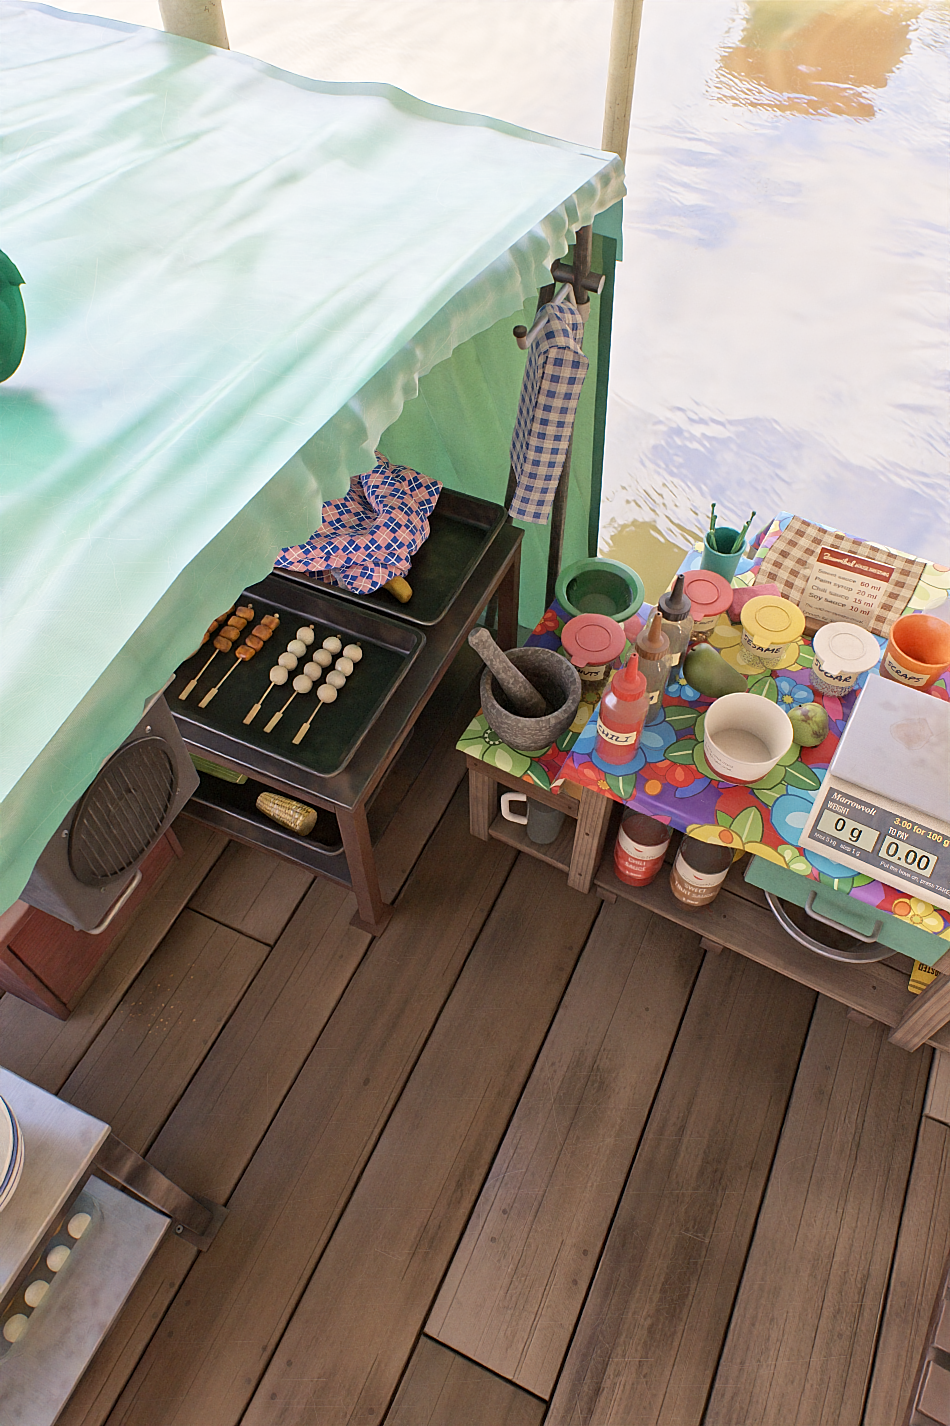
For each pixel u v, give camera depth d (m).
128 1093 1.523
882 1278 1.371
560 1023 1.583
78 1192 0.999
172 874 1.741
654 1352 1.323
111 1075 1.539
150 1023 1.586
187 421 0.758
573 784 1.663
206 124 1.176
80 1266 1.236
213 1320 1.347
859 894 1.280
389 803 1.671
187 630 0.663
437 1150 1.473
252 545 0.696
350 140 1.178
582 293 1.341
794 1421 1.277
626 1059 1.549
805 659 1.503
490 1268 1.382
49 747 0.585
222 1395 1.298
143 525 0.677
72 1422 1.282
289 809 1.611
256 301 0.881
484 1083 1.529
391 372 0.819
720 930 1.619
